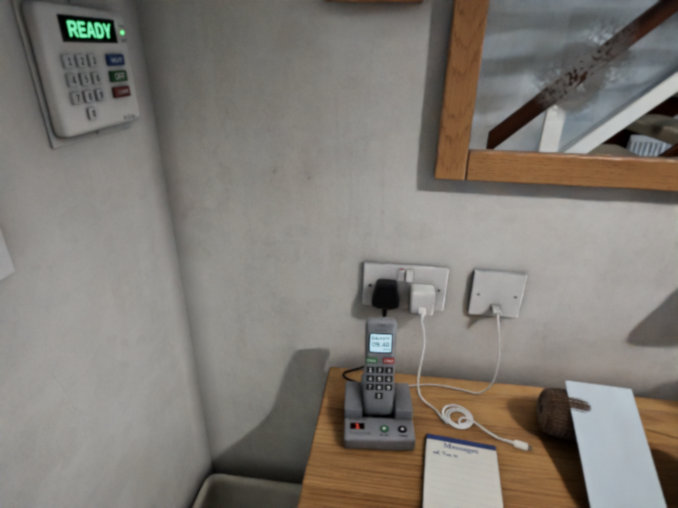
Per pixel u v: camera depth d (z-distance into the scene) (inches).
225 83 25.83
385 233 28.64
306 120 26.15
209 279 32.00
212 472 41.30
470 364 32.28
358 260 29.75
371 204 27.91
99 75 20.45
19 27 17.18
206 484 37.54
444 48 23.56
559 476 24.71
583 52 22.38
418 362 32.81
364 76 24.68
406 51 23.86
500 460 25.62
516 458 25.76
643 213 25.96
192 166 28.36
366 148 26.41
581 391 26.60
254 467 40.40
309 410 36.38
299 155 27.13
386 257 29.39
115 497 25.97
